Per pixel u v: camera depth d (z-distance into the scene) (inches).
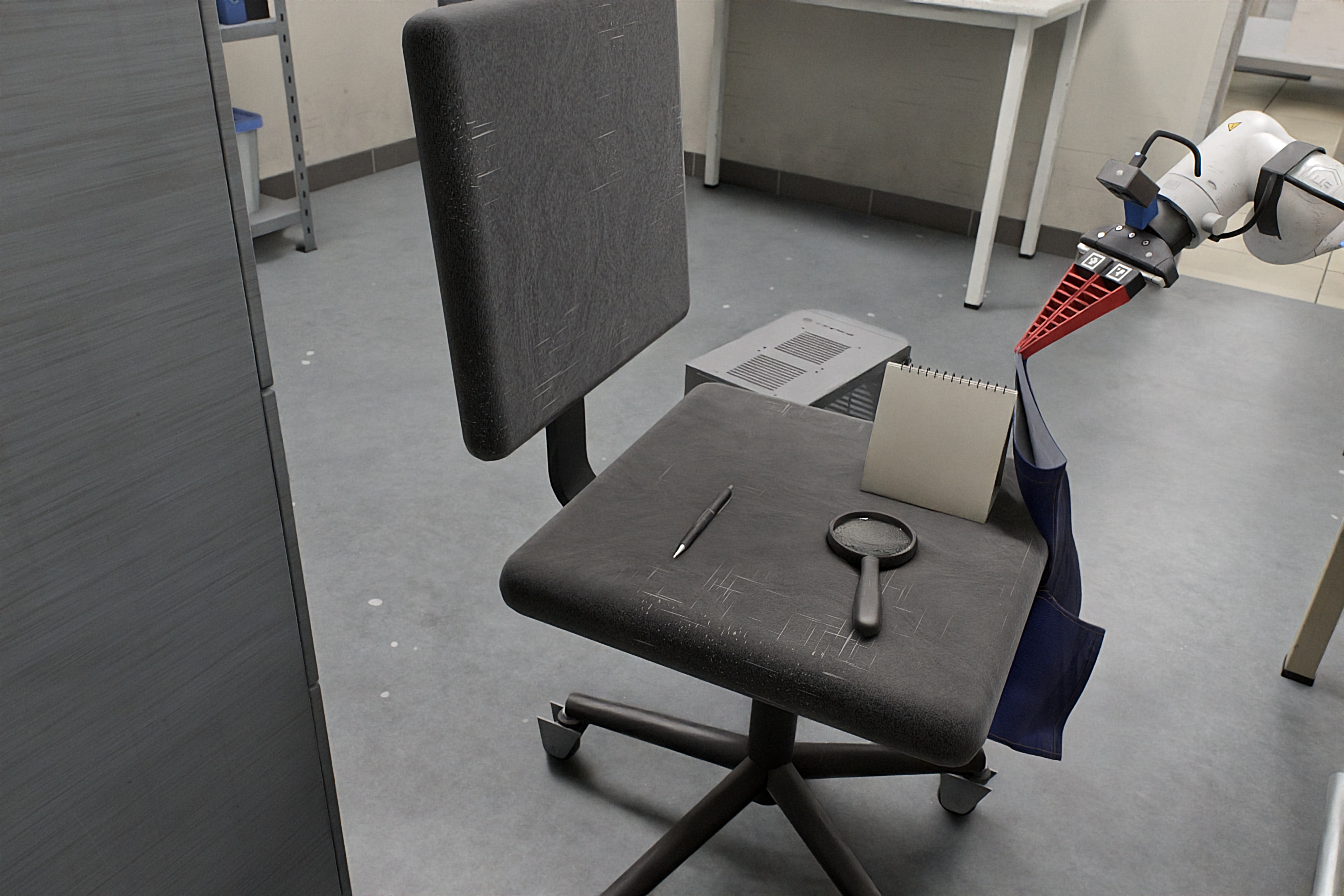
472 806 54.42
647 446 47.71
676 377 96.96
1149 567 74.72
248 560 36.62
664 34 44.75
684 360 100.06
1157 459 87.78
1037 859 53.06
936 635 37.36
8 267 27.04
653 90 44.67
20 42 25.74
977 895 51.12
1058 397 96.70
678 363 99.46
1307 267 129.34
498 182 36.20
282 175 133.43
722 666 37.07
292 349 98.61
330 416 88.20
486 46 34.50
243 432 34.83
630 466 46.18
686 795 55.61
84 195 28.14
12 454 28.55
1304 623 63.53
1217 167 42.45
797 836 53.65
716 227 132.94
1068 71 117.26
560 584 39.39
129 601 33.04
